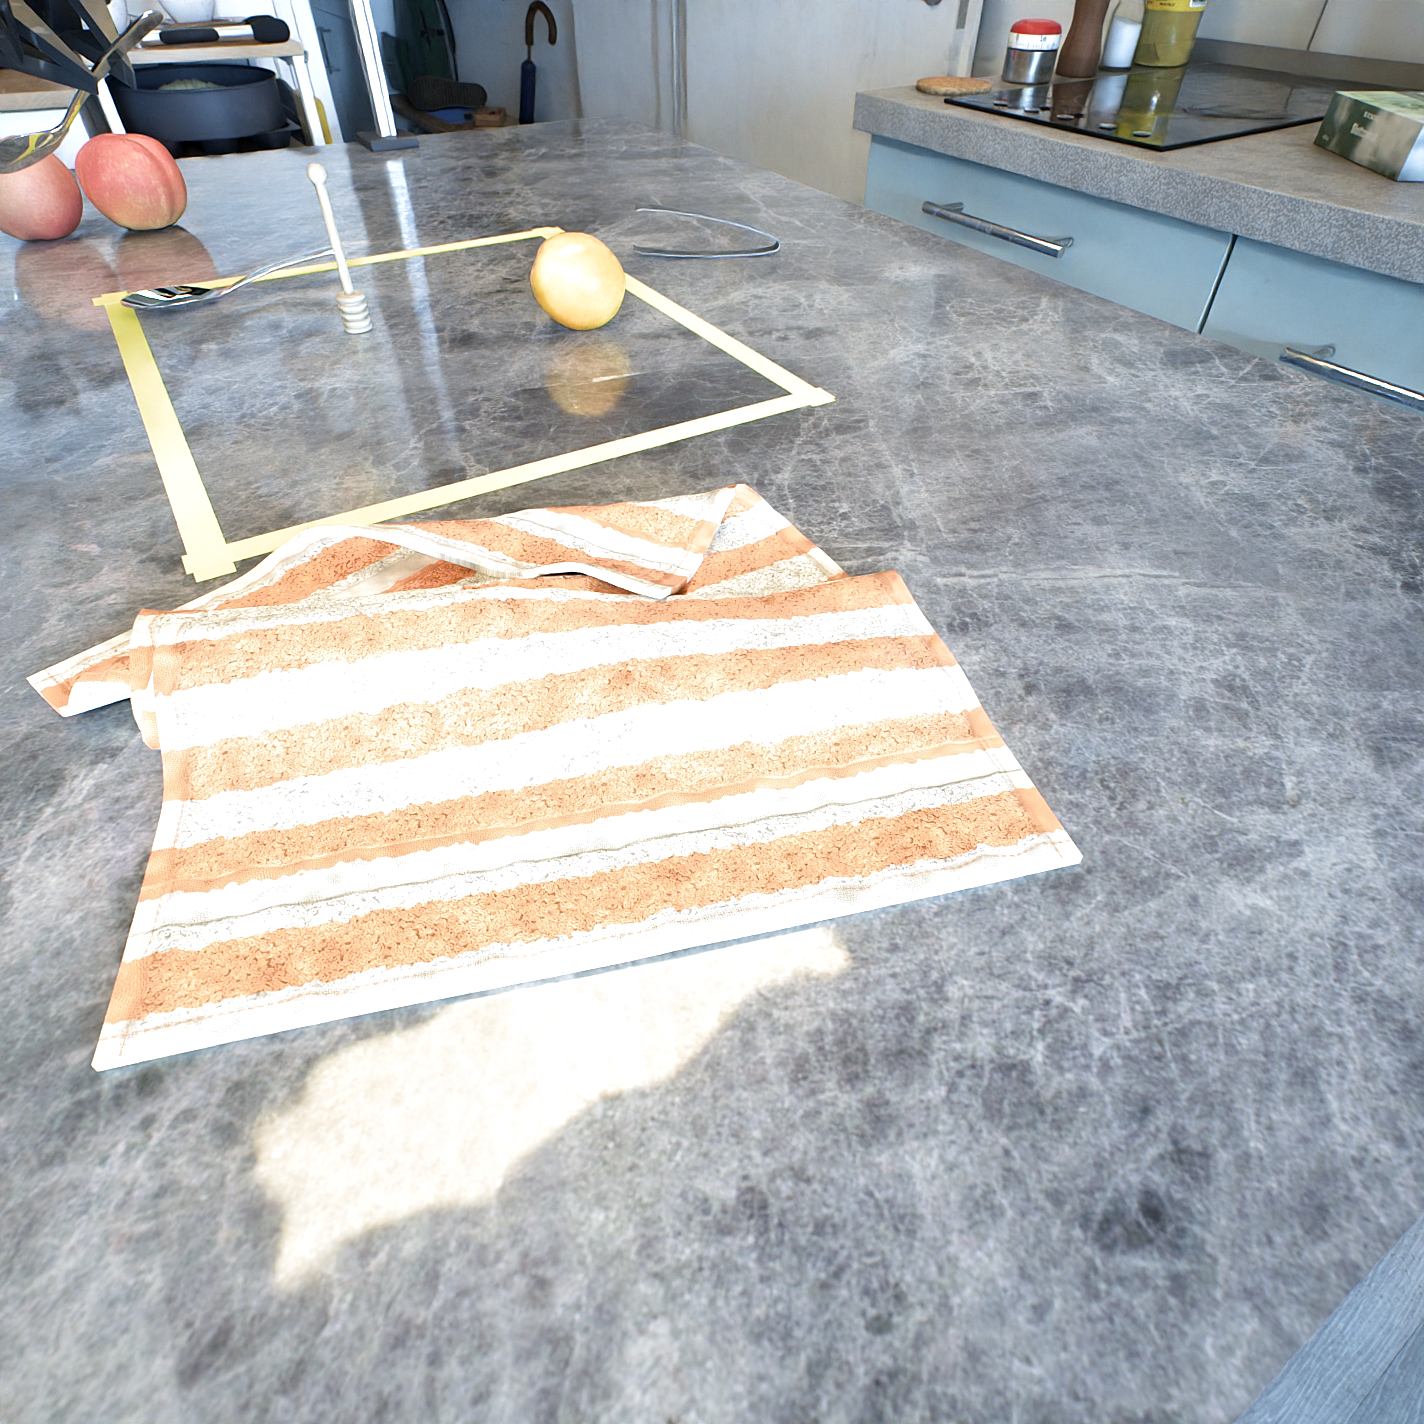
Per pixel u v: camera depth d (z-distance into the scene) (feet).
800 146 5.983
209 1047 0.856
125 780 1.105
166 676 1.105
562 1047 0.861
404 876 0.990
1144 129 2.935
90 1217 0.749
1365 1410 2.863
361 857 1.008
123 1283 0.715
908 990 0.910
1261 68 3.966
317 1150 0.789
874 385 1.994
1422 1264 3.163
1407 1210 0.767
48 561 1.451
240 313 2.272
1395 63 3.634
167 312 2.260
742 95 6.271
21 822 1.055
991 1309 0.708
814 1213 0.757
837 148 5.714
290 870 0.994
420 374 2.009
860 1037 0.873
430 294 2.391
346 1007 0.875
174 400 1.896
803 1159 0.789
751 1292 0.714
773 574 1.426
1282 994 0.912
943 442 1.797
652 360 2.081
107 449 1.732
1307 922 0.976
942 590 1.423
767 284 2.482
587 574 1.417
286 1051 0.854
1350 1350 2.975
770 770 1.109
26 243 2.658
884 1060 0.856
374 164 3.449
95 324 2.203
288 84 5.169
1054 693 1.246
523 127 3.990
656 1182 0.773
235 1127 0.802
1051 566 1.477
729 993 0.906
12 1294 0.709
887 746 1.137
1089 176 2.836
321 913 0.953
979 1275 0.725
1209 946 0.952
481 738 1.112
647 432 1.808
